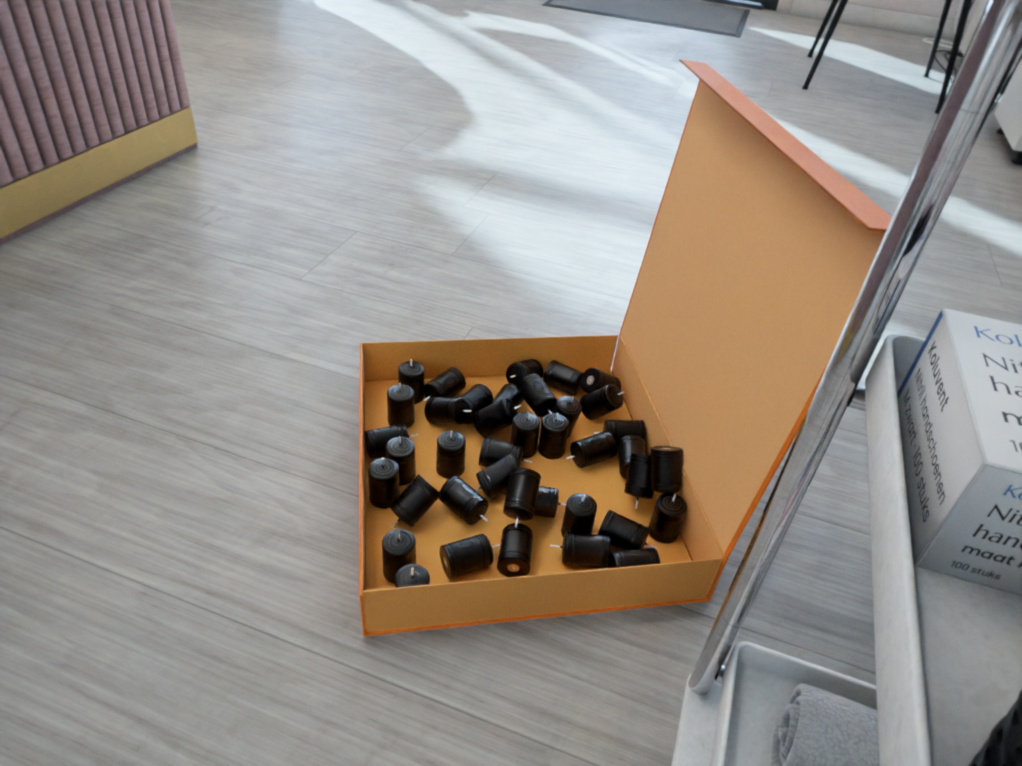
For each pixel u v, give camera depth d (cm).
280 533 81.2
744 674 57.7
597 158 173.8
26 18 115.3
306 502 85.0
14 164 120.3
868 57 272.2
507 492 81.0
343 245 131.9
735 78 236.1
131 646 69.5
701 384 80.4
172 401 96.4
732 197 75.2
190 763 61.9
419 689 68.6
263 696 66.8
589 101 206.1
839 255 58.6
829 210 60.0
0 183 119.1
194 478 86.4
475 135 178.9
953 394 30.4
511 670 70.8
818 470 96.2
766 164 69.3
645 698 69.7
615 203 155.1
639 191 161.0
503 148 173.9
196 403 96.5
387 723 65.9
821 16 318.8
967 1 209.2
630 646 73.9
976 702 25.3
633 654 73.2
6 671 66.7
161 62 143.7
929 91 242.9
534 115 193.5
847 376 39.2
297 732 64.6
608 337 104.4
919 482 31.5
